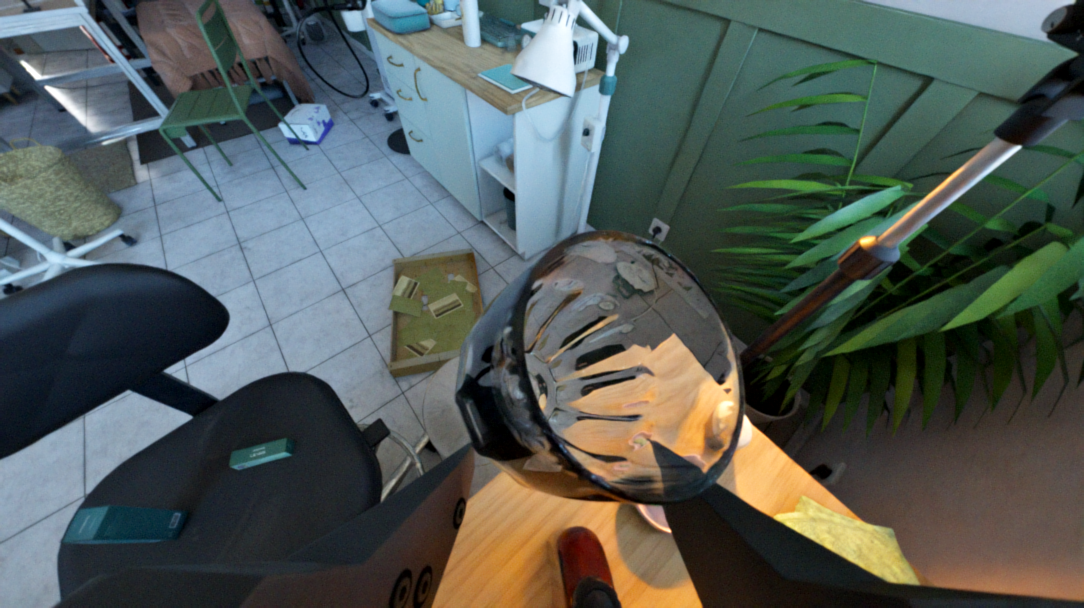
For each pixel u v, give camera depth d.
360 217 1.916
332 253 1.742
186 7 2.230
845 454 0.913
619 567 0.393
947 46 0.643
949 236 0.777
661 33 1.053
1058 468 0.460
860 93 0.775
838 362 0.826
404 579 0.072
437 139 1.687
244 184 2.082
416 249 1.771
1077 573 0.360
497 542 0.406
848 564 0.057
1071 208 0.609
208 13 2.143
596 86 1.254
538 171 1.355
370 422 1.234
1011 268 0.515
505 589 0.380
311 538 0.472
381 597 0.065
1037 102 0.283
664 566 0.395
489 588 0.380
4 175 1.643
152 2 2.281
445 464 0.099
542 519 0.421
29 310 0.370
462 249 1.666
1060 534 0.400
